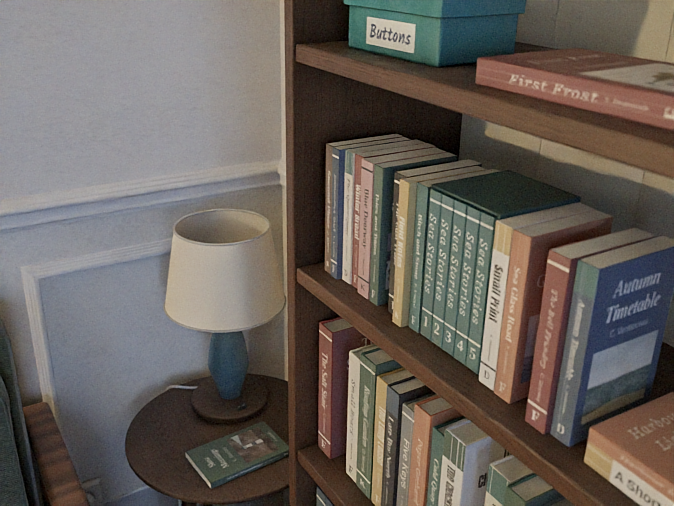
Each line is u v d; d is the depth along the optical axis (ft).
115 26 4.613
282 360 6.257
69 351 5.197
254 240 4.664
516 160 3.270
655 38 2.571
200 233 5.160
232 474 4.609
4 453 4.028
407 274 2.760
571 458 2.145
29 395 5.175
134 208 5.061
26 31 4.362
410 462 3.004
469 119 3.486
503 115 2.010
